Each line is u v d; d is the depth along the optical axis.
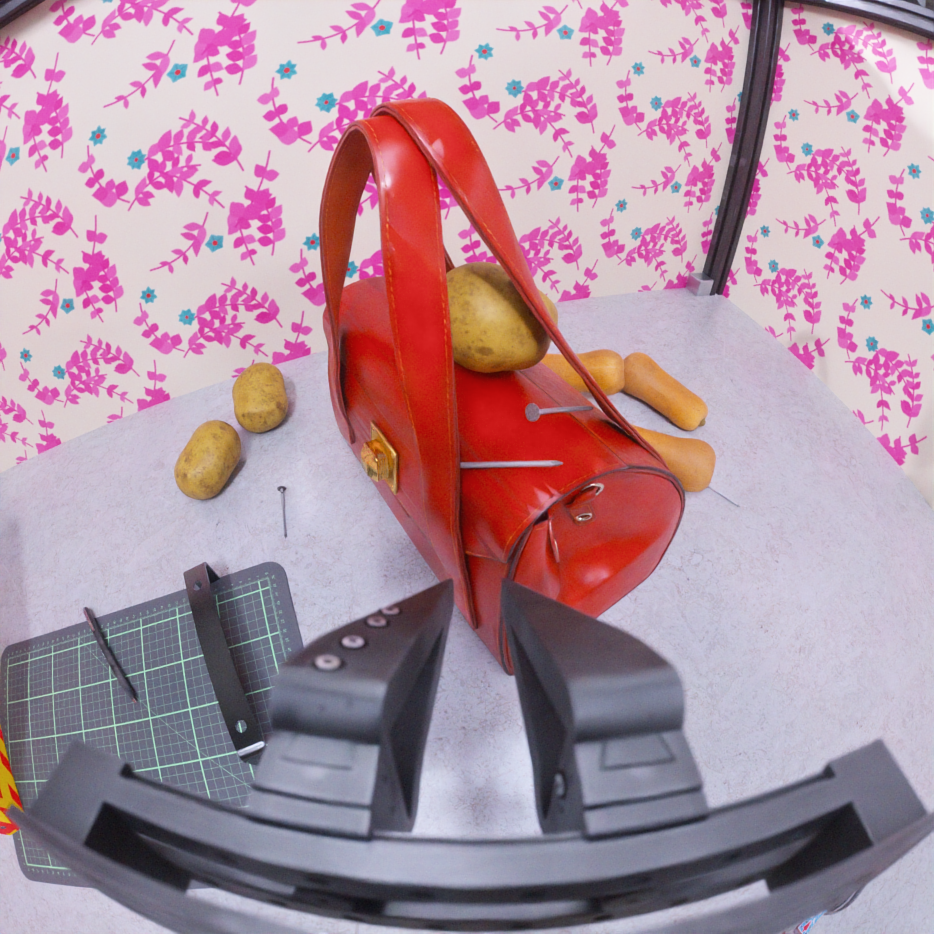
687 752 0.058
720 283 0.789
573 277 0.719
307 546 0.443
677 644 0.375
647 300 0.768
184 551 0.432
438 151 0.169
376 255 0.576
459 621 0.396
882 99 0.295
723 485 0.494
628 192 0.619
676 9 0.371
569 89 0.464
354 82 0.385
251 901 0.216
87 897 0.165
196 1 0.224
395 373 0.305
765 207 0.618
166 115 0.318
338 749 0.061
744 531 0.452
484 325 0.240
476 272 0.241
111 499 0.474
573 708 0.064
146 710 0.313
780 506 0.473
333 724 0.063
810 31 0.322
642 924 0.212
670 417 0.542
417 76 0.403
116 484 0.490
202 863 0.052
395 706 0.072
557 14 0.369
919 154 0.292
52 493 0.477
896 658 0.331
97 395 0.528
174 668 0.345
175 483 0.493
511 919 0.050
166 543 0.437
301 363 0.639
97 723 0.292
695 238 0.728
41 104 0.209
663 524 0.355
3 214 0.271
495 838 0.051
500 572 0.263
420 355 0.215
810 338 0.637
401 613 0.103
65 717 0.286
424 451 0.251
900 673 0.319
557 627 0.093
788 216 0.580
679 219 0.686
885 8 0.169
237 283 0.523
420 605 0.110
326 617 0.395
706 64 0.452
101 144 0.298
